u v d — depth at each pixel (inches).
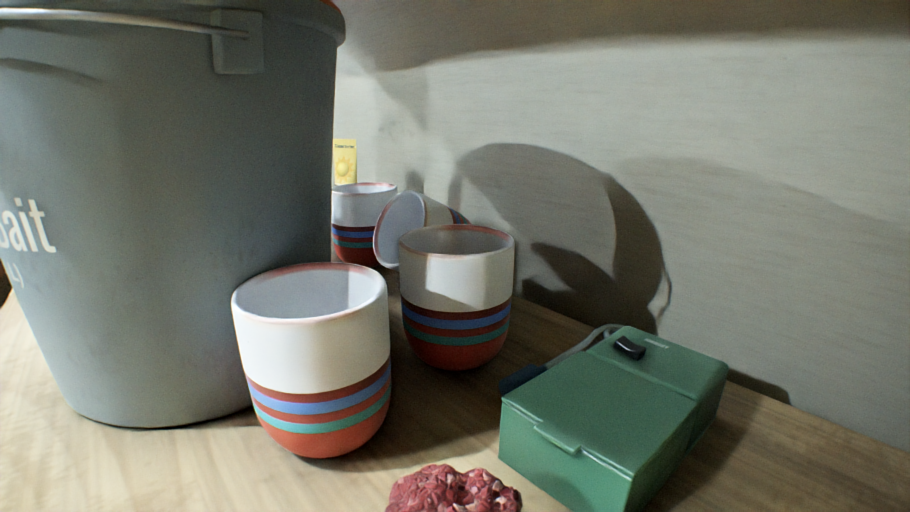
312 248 11.55
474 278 11.12
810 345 11.70
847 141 10.05
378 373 8.81
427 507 6.03
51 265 7.74
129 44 6.72
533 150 18.66
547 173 18.35
